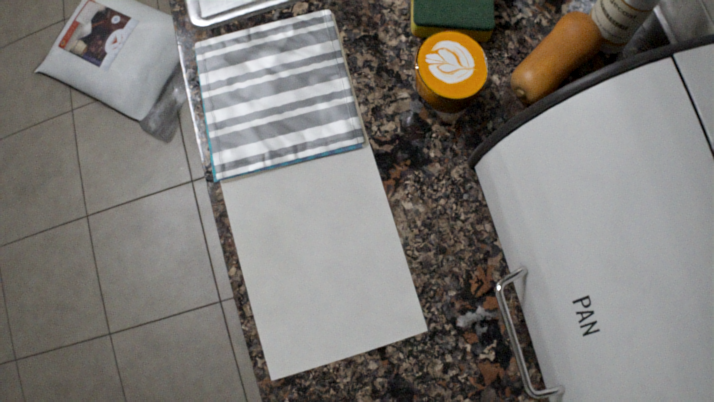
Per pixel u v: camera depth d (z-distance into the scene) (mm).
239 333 1488
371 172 649
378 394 592
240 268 624
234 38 687
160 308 1502
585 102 505
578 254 511
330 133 657
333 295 617
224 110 664
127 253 1538
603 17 635
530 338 605
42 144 1616
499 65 681
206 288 1516
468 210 639
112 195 1577
